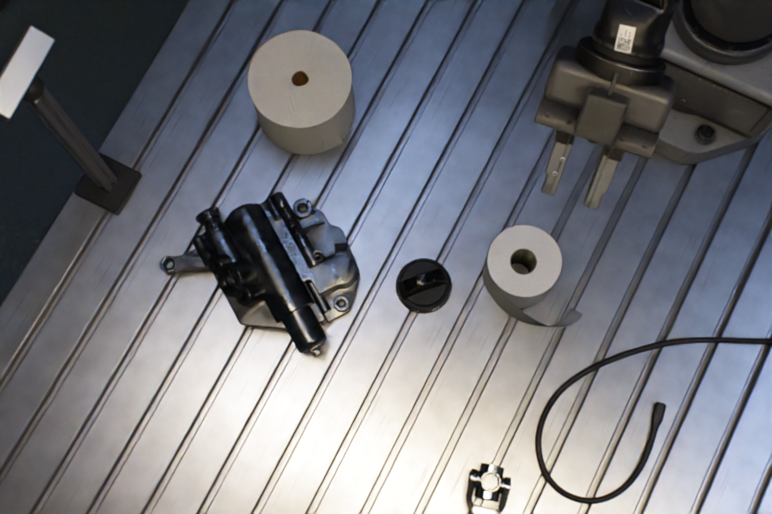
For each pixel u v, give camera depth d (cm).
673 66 129.3
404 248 139.8
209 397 136.4
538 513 132.1
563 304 138.2
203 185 141.7
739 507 132.4
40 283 138.5
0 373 135.8
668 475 133.2
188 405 134.9
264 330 137.2
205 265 135.1
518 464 133.4
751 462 133.7
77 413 134.7
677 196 142.9
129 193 140.5
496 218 140.8
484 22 147.3
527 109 144.4
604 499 131.8
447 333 137.2
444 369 136.1
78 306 137.8
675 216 141.0
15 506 132.1
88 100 241.6
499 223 140.6
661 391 135.6
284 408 134.9
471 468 133.3
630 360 136.5
